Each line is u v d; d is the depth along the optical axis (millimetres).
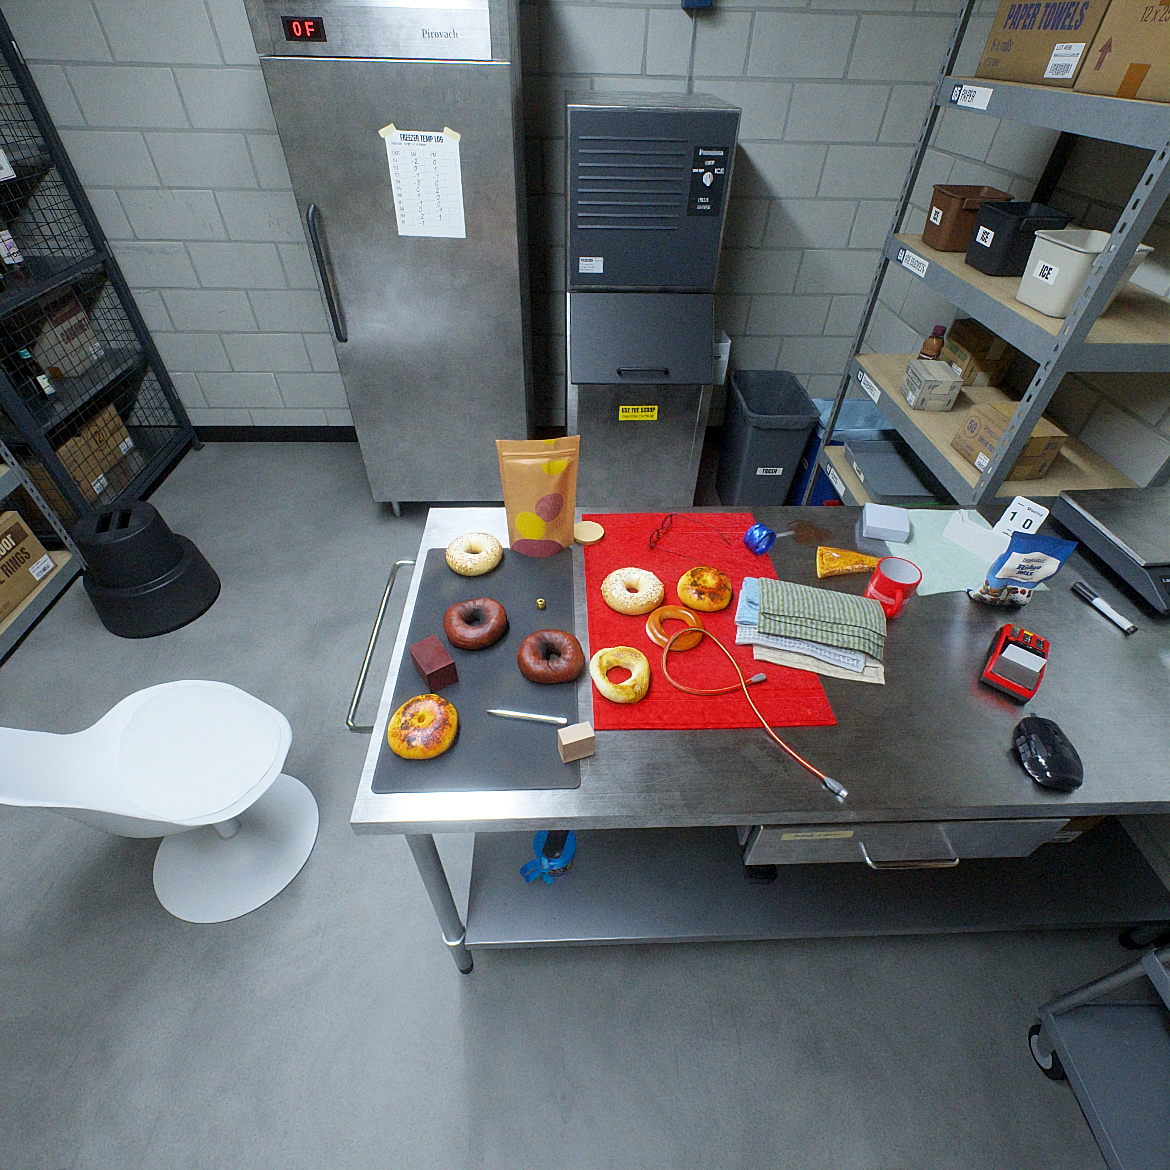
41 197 2558
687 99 2110
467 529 1361
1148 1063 1276
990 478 1497
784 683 1052
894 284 2764
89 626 2325
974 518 1429
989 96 1489
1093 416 1745
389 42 1668
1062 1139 1297
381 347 2230
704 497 3050
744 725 987
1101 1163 1271
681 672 1066
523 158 2347
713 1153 1270
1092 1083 1249
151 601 2214
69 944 1531
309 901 1617
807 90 2412
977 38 2207
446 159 1852
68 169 2413
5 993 1452
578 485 2604
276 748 1464
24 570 2267
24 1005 1435
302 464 3200
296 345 3013
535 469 1151
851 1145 1283
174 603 2270
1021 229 1518
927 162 2510
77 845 1713
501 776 912
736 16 2258
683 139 1959
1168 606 1178
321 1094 1327
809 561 1303
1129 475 1637
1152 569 1216
